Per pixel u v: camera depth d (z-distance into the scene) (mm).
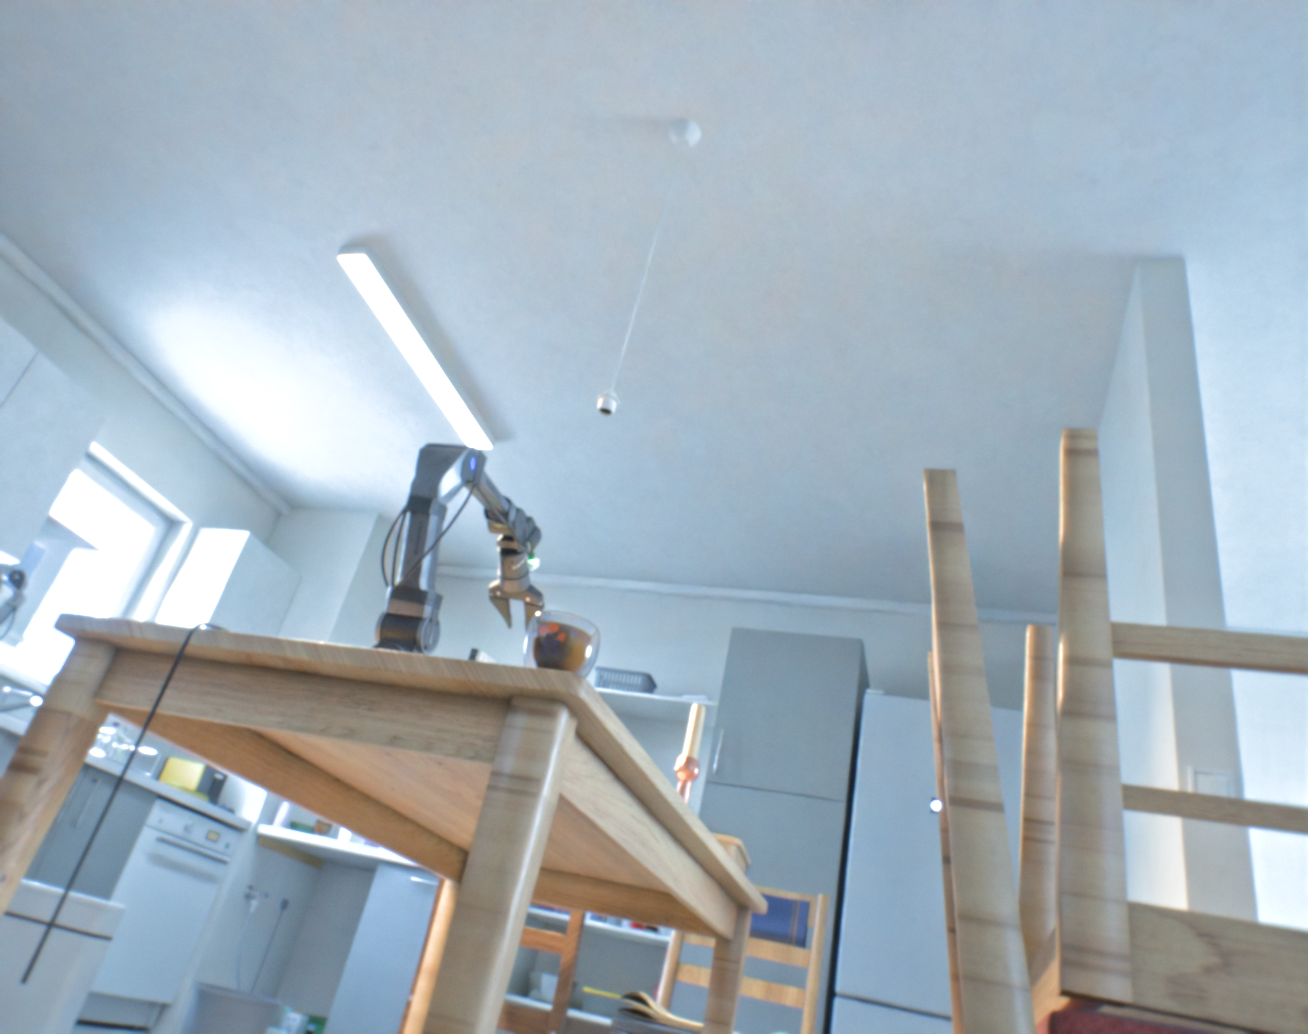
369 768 1652
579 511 4729
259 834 4431
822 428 3703
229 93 2877
